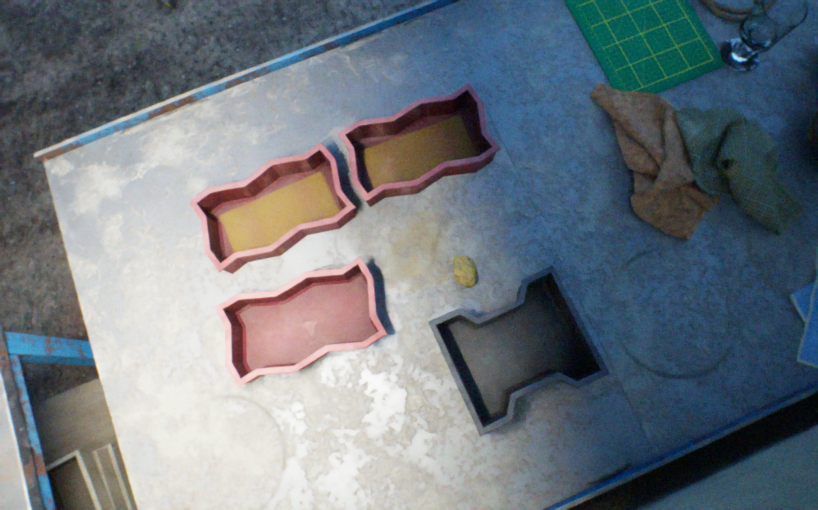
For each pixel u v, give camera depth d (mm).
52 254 1825
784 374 910
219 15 2012
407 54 1063
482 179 1002
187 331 954
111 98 1949
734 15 1052
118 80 1964
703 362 919
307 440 908
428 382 924
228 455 906
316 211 990
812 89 1024
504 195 994
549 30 1066
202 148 1030
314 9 2007
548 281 924
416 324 946
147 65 1974
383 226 987
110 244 993
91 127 1926
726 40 1052
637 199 940
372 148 1015
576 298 949
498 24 1072
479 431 843
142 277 978
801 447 827
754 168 950
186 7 2024
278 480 896
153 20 2016
